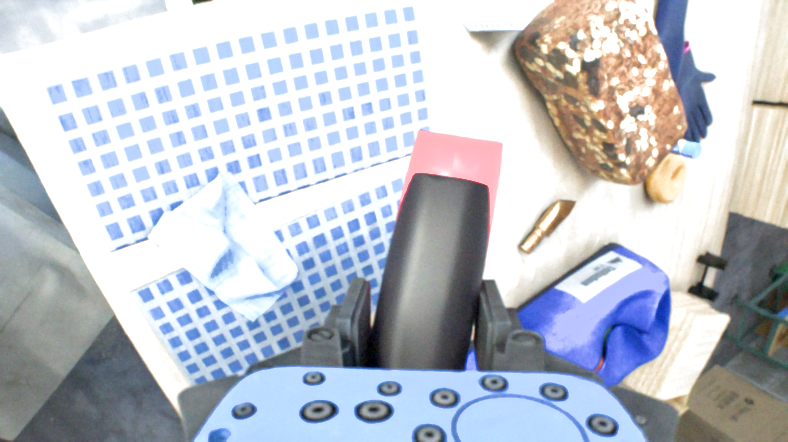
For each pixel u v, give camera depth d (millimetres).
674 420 101
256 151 433
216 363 499
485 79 519
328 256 512
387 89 469
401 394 96
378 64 454
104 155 372
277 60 410
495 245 625
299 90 430
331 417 87
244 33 389
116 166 380
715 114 772
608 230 736
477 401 92
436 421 85
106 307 583
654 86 475
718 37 694
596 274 662
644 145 503
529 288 694
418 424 84
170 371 480
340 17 420
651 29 442
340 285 534
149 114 378
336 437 81
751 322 3534
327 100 445
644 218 777
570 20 437
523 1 404
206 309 470
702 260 931
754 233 2846
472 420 85
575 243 706
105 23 907
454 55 490
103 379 1202
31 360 560
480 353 159
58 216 793
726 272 2850
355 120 466
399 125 490
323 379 103
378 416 87
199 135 404
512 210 615
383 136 487
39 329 551
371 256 538
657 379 844
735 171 888
